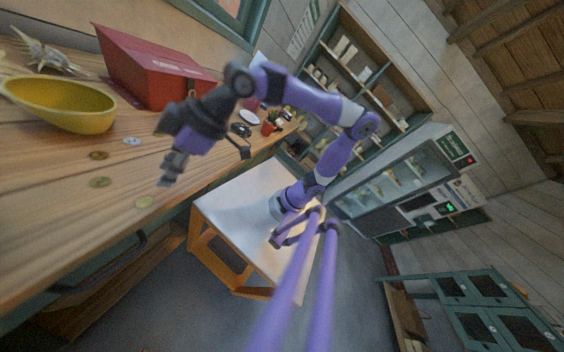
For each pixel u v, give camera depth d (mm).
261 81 158
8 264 123
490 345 852
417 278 1418
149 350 520
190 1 417
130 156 249
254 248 361
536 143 1312
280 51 998
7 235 131
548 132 1225
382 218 1922
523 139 1332
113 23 326
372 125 227
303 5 831
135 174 237
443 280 1332
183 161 177
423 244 2000
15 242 131
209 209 350
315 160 2341
